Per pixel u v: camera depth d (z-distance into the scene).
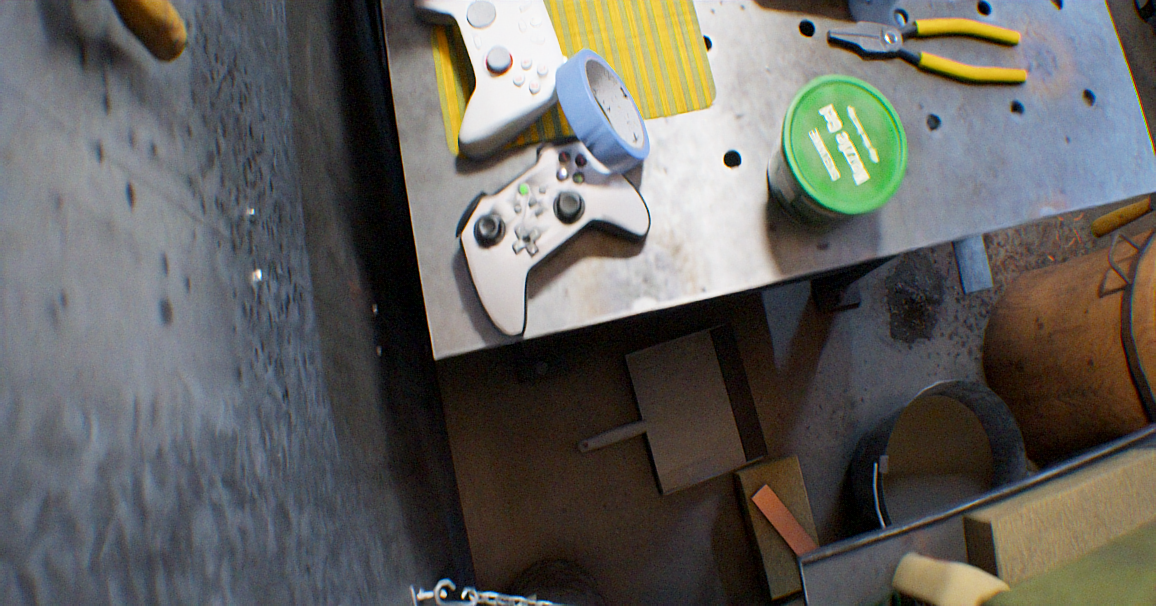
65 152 0.327
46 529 0.264
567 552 1.557
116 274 0.367
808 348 1.619
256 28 0.687
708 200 0.724
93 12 0.364
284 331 0.646
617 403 1.597
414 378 1.289
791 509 1.514
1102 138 0.746
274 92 0.724
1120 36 1.744
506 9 0.692
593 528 1.565
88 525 0.296
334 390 0.774
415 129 0.727
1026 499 0.718
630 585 1.552
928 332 1.628
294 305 0.689
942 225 0.727
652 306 0.711
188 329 0.450
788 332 1.623
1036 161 0.739
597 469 1.580
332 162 0.945
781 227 0.723
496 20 0.691
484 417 1.587
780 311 1.628
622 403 1.597
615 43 0.740
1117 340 1.164
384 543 0.848
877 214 0.727
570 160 0.682
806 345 1.620
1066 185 0.737
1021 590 0.354
